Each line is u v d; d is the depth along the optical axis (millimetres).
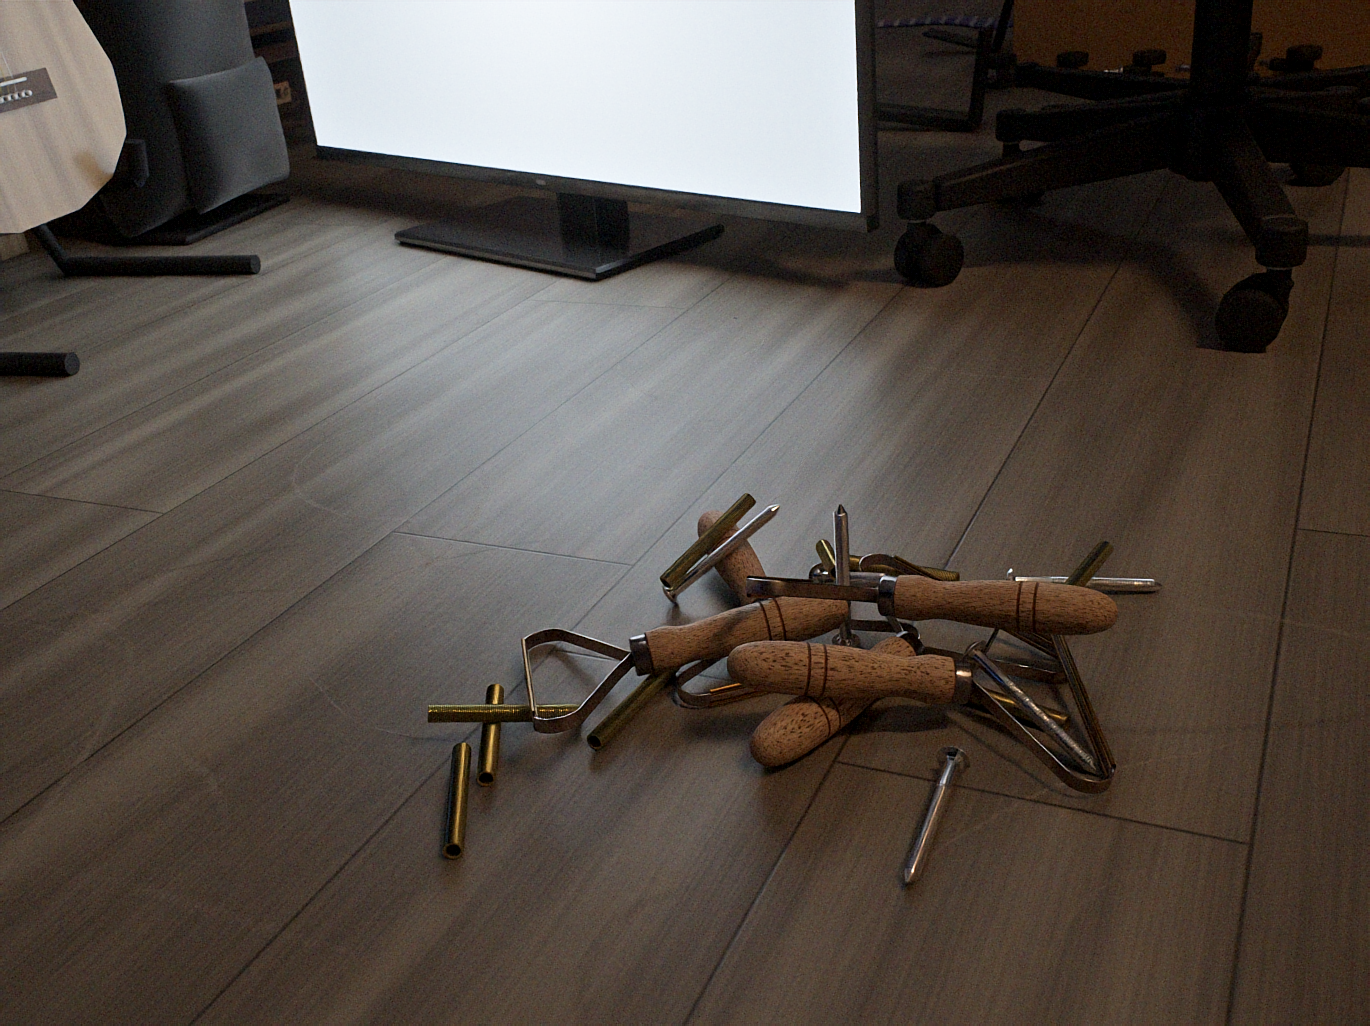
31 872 670
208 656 840
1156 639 765
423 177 2091
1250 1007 531
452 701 770
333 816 686
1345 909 573
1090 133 1359
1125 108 1448
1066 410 1066
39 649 868
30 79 1484
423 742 737
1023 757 680
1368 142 1303
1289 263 1106
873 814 651
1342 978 540
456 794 676
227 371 1332
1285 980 542
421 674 799
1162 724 695
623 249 1558
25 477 1130
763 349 1255
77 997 591
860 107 1294
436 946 598
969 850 623
